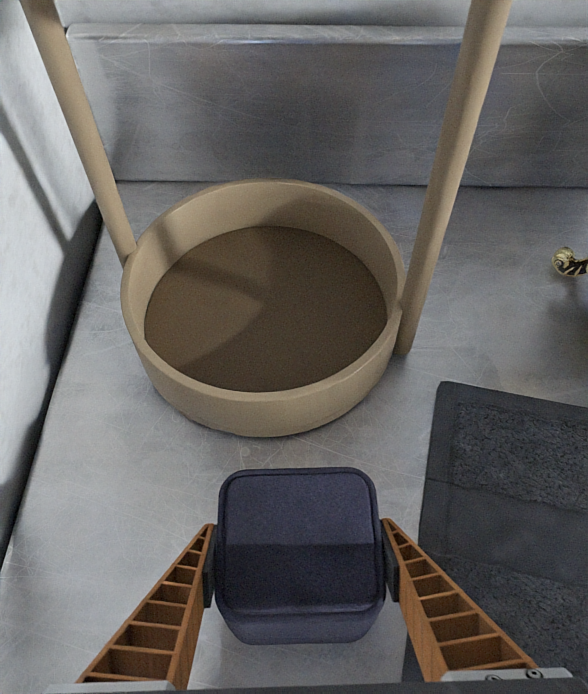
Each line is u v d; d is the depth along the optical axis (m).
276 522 0.193
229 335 0.286
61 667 0.217
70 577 0.234
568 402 0.273
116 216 0.256
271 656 0.218
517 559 0.231
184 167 0.346
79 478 0.256
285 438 0.265
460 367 0.284
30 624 0.225
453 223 0.335
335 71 0.292
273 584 0.183
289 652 0.219
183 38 0.281
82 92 0.210
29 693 0.213
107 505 0.250
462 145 0.181
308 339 0.284
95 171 0.235
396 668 0.215
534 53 0.280
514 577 0.228
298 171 0.345
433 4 0.279
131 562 0.237
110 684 0.125
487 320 0.298
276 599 0.181
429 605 0.159
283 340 0.284
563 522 0.239
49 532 0.244
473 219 0.336
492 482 0.249
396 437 0.265
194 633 0.160
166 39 0.282
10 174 0.246
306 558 0.187
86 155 0.228
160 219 0.288
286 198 0.309
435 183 0.196
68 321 0.309
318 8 0.283
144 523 0.245
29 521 0.246
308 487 0.200
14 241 0.251
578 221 0.334
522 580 0.227
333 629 0.190
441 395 0.271
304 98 0.305
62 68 0.199
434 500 0.245
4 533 0.249
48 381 0.287
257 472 0.204
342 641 0.215
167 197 0.350
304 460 0.259
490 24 0.150
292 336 0.286
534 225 0.333
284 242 0.319
